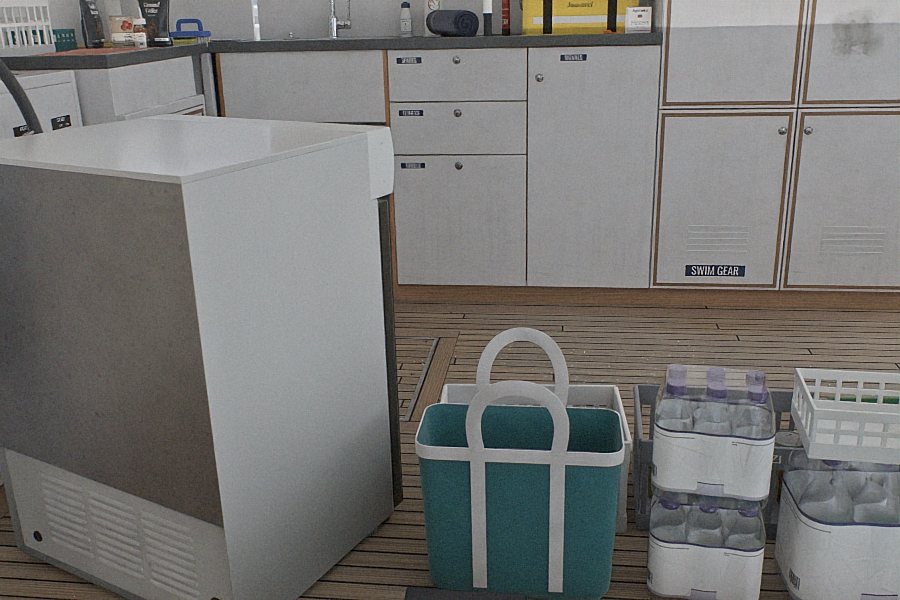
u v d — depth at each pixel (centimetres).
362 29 340.3
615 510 151.0
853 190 285.2
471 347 275.7
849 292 299.0
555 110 289.1
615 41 278.6
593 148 291.5
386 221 167.1
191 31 316.3
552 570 155.0
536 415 163.2
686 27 275.7
